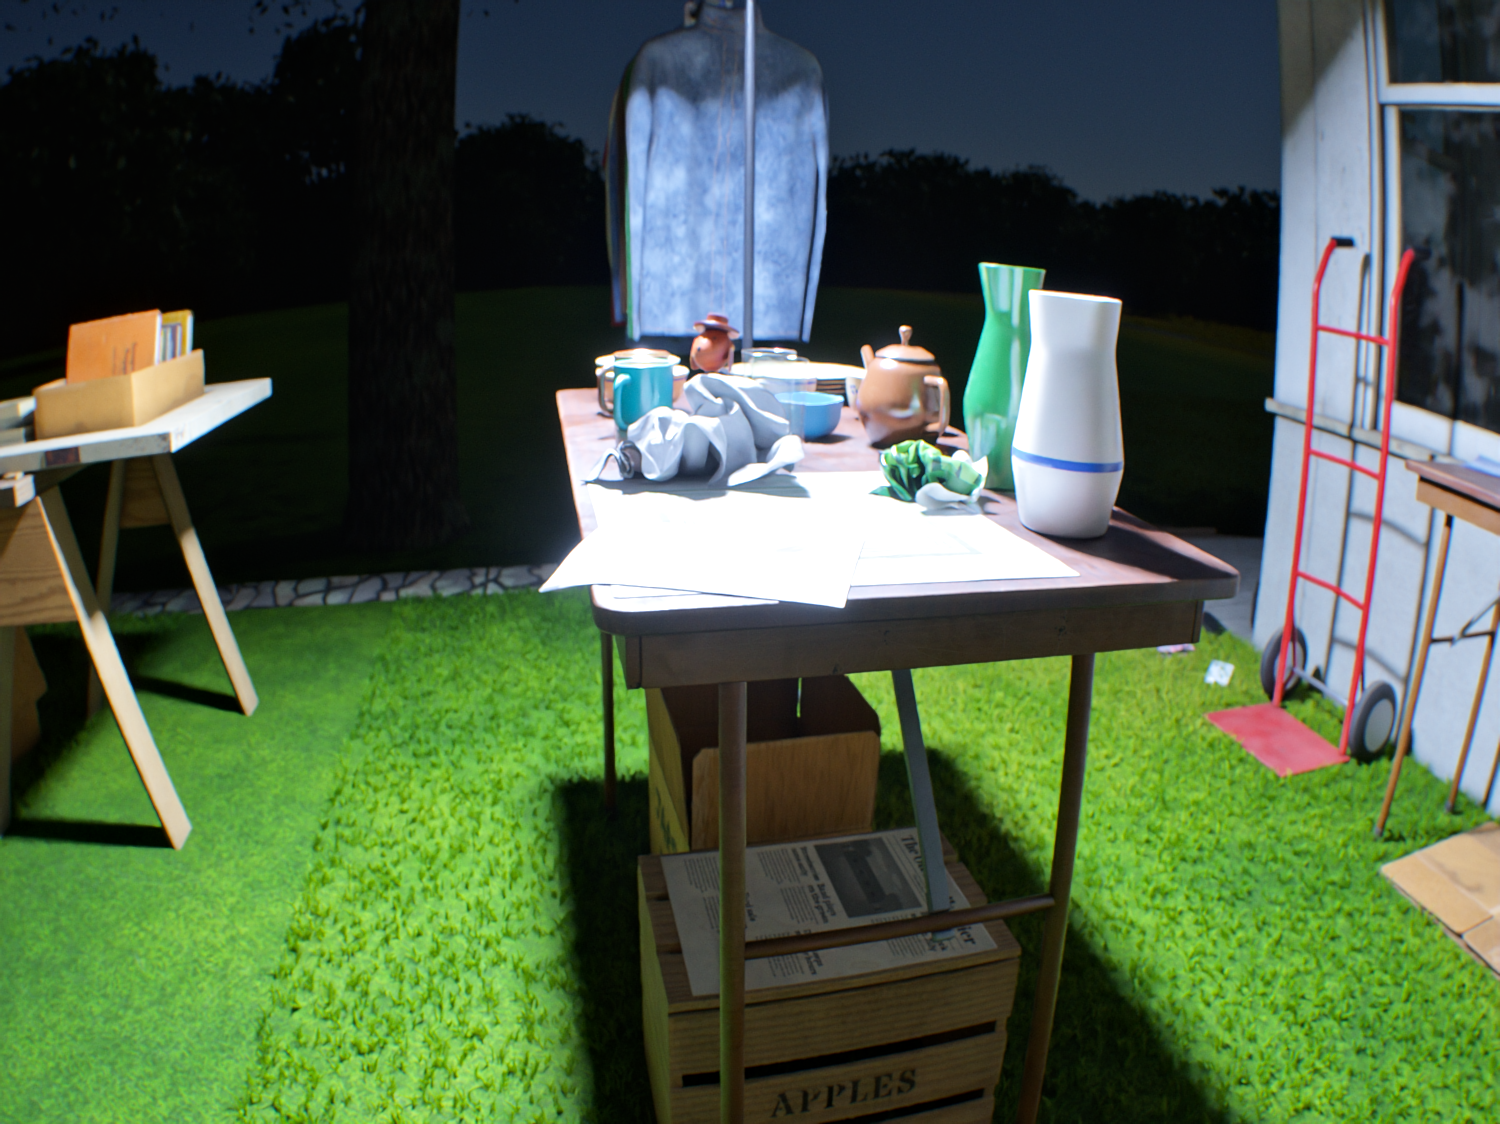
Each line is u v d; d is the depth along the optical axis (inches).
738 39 83.93
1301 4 89.44
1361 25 79.54
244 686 95.57
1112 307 33.95
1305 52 90.89
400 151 212.53
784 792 57.66
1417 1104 43.95
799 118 86.92
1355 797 78.21
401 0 201.71
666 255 87.88
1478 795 74.66
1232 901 65.63
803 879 50.33
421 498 238.03
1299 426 103.11
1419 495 63.89
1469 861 65.88
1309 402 88.89
